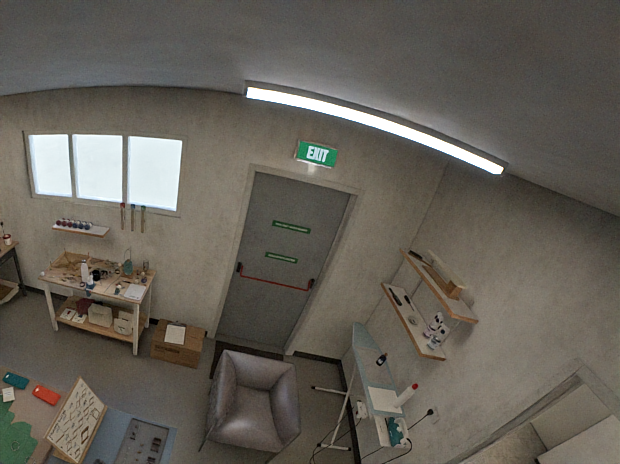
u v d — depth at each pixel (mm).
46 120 2472
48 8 216
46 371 2942
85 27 303
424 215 1778
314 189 2170
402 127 709
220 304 3084
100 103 2240
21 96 2380
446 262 1481
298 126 1849
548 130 153
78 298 3640
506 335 873
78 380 1595
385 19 132
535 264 733
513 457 1530
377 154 1711
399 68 232
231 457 2214
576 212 509
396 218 1908
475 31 86
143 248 3004
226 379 2119
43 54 484
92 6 221
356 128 1676
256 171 2273
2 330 3392
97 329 3208
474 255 1199
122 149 2473
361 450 1997
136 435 1589
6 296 3643
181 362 3053
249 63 508
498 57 97
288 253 2599
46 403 1752
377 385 1793
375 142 1669
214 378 2433
